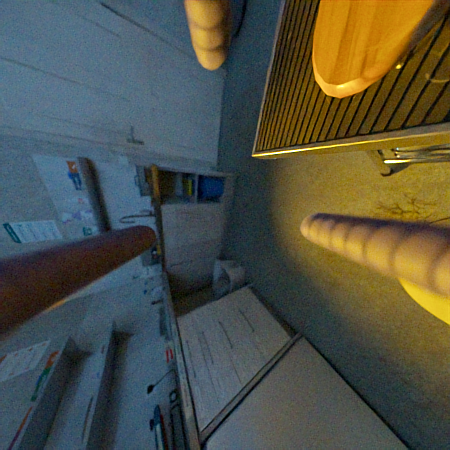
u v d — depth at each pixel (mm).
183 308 1528
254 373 686
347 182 615
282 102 141
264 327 908
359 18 70
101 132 1078
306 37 115
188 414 537
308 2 111
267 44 900
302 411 572
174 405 751
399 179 487
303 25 116
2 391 873
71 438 746
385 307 552
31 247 1148
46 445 720
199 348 761
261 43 941
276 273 1046
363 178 568
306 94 120
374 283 573
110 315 1376
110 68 970
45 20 778
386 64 65
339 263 676
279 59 138
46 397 763
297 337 885
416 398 507
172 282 1459
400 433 553
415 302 485
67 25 818
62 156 1024
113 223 1387
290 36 126
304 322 881
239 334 851
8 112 836
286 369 696
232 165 1420
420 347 486
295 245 878
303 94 122
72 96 936
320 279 764
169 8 990
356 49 72
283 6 128
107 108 1043
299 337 926
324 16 82
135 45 982
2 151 882
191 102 1306
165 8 980
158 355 1118
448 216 414
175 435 724
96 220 1146
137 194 1389
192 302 1611
